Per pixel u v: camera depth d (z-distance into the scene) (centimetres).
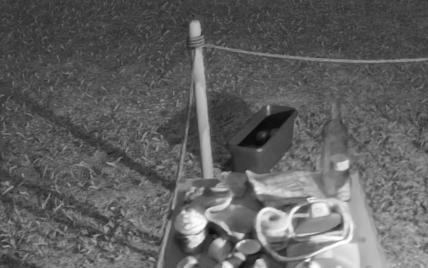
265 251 167.6
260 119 359.0
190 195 192.5
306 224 171.4
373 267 158.4
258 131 357.6
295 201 186.5
